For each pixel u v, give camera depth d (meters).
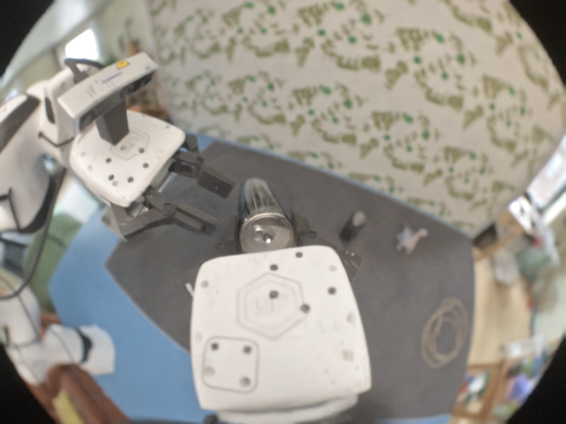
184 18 0.410
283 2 0.318
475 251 1.243
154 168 0.130
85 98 0.054
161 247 0.564
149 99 2.155
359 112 0.540
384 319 0.448
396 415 0.243
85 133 0.098
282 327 0.078
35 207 0.081
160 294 0.470
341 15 0.304
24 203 0.061
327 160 0.769
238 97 0.690
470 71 0.225
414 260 0.559
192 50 0.545
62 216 1.085
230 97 0.704
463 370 0.269
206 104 0.783
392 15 0.239
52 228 0.928
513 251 1.295
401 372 0.338
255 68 0.555
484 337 0.804
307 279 0.102
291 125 0.707
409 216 0.675
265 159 0.836
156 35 0.489
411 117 0.456
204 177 0.179
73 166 0.091
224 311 0.087
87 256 0.498
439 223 0.657
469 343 0.329
